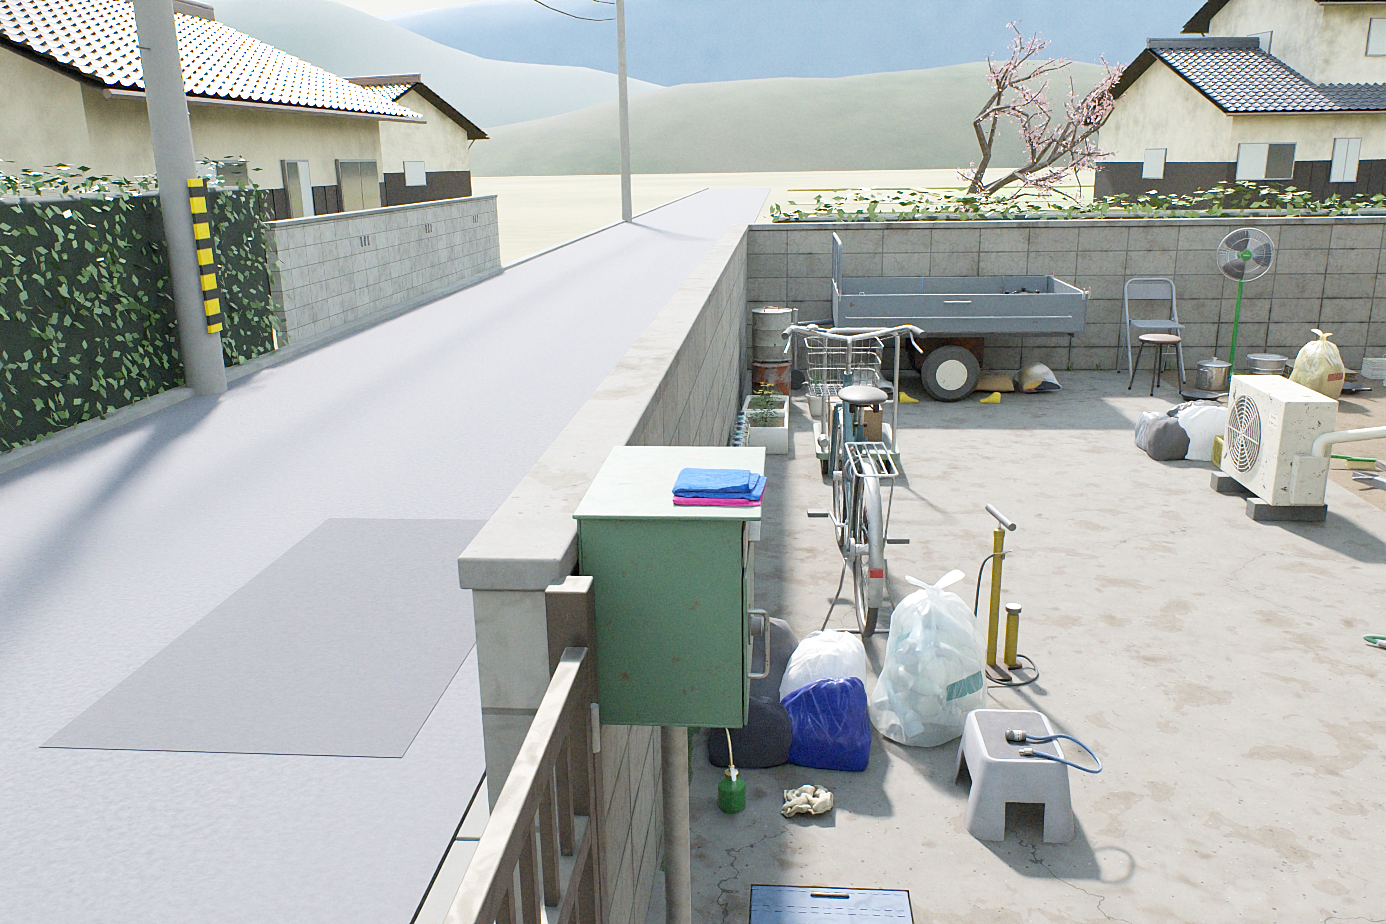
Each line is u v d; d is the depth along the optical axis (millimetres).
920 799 3115
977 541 5183
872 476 3692
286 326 10925
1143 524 5381
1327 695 3670
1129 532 5271
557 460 2022
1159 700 3655
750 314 9318
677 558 1640
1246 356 9081
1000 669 3867
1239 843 2894
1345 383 8338
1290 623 4231
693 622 1666
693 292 4526
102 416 7751
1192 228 8838
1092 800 3097
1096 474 6228
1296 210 9256
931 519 5506
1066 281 9032
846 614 4381
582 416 2366
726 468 1850
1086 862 2827
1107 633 4170
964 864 2827
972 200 9506
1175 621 4266
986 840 2925
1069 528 5341
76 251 7651
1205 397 8093
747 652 1695
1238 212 9478
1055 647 4059
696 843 2932
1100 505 5681
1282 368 8214
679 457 1923
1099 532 5278
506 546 1574
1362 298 8881
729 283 6354
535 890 1214
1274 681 3772
